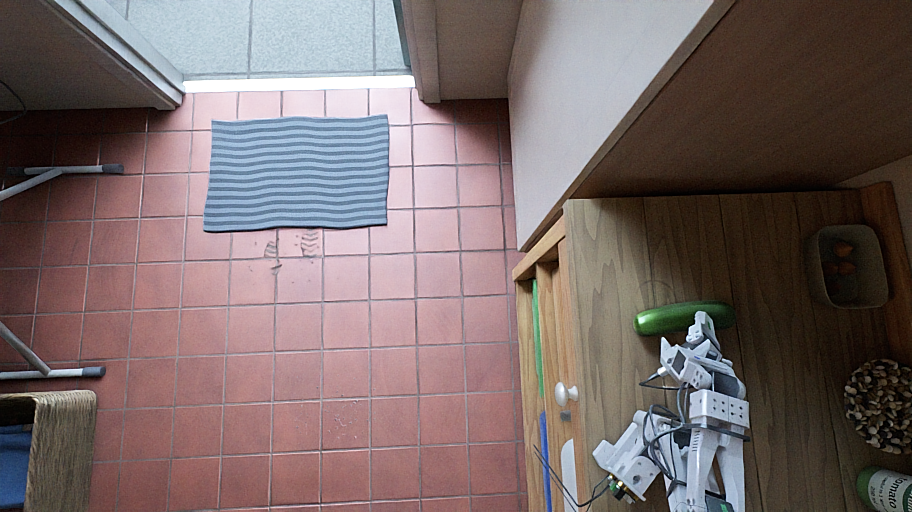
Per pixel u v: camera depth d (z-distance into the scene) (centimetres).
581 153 74.0
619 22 57.6
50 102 164.1
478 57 148.1
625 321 75.4
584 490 78.6
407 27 139.2
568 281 84.4
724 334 75.5
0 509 142.1
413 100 173.3
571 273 77.5
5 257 159.4
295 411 153.2
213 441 150.9
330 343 157.3
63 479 136.5
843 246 76.0
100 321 156.5
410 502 149.3
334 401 154.1
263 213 163.8
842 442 73.0
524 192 134.7
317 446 151.5
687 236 78.2
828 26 39.9
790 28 39.9
